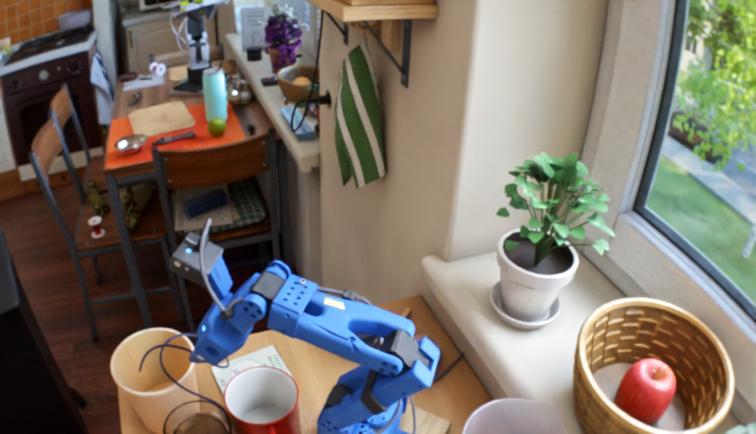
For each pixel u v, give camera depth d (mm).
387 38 818
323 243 1512
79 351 1834
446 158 747
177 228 1727
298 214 1857
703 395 524
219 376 747
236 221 1792
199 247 523
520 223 829
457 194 747
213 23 3191
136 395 586
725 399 456
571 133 765
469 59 637
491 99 678
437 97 735
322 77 1234
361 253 1198
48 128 1672
